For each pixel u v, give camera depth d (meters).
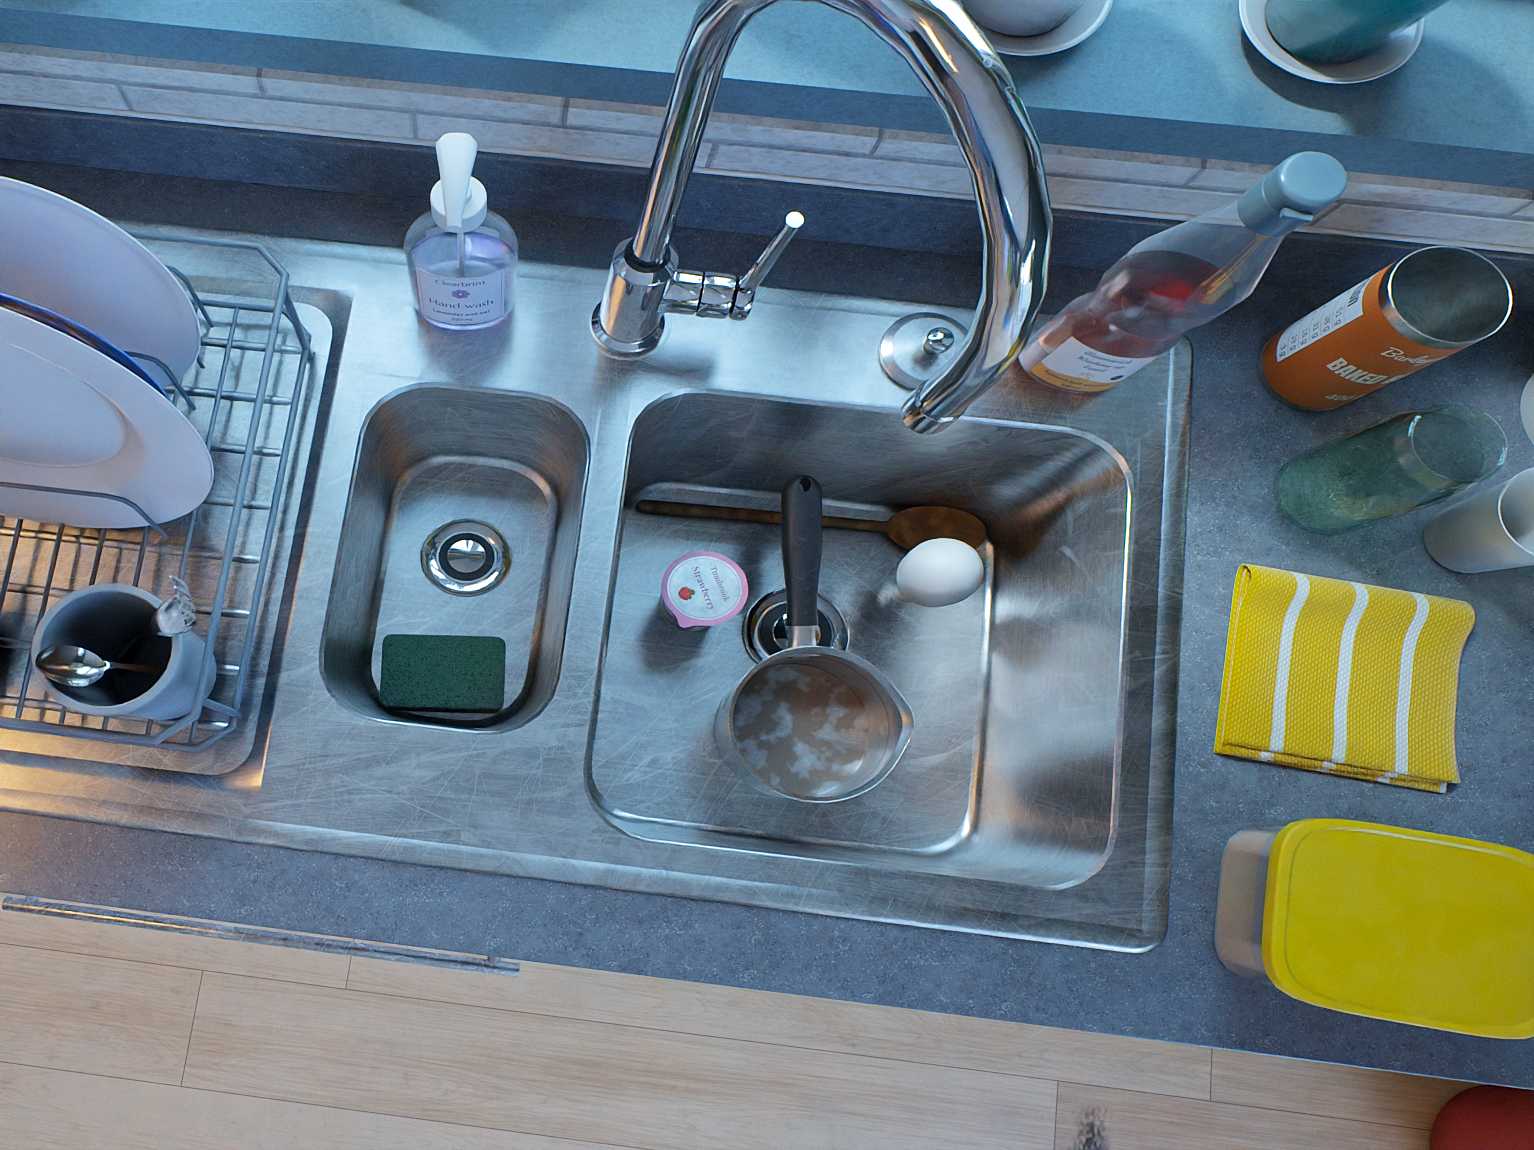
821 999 1.538
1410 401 0.729
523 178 0.726
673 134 0.522
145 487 0.655
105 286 0.640
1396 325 0.630
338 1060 1.535
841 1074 1.519
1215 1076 1.510
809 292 0.746
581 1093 1.521
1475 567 0.690
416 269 0.679
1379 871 0.617
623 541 0.897
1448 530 0.690
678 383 0.738
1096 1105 1.506
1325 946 0.611
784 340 0.742
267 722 0.704
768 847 0.745
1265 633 0.695
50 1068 1.541
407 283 0.755
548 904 0.682
